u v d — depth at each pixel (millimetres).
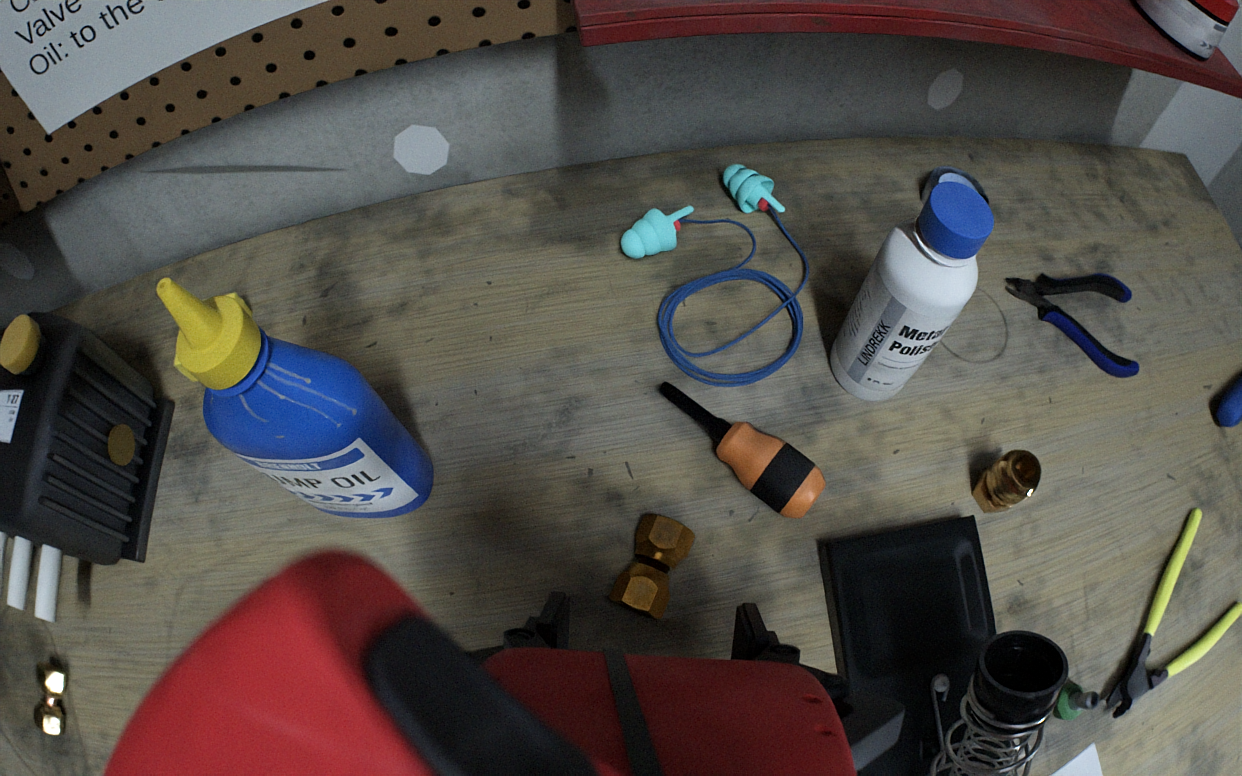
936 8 244
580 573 378
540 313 442
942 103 474
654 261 456
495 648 219
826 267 454
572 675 170
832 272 452
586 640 364
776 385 420
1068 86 452
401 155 448
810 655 357
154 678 345
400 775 50
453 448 407
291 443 273
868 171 490
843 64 432
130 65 273
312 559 64
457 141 450
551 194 480
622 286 449
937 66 436
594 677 170
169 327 447
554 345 433
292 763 52
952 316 317
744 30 252
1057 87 454
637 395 419
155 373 432
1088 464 395
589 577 377
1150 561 365
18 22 199
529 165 489
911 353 351
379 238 470
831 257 457
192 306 206
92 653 347
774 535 385
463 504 394
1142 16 280
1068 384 419
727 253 458
